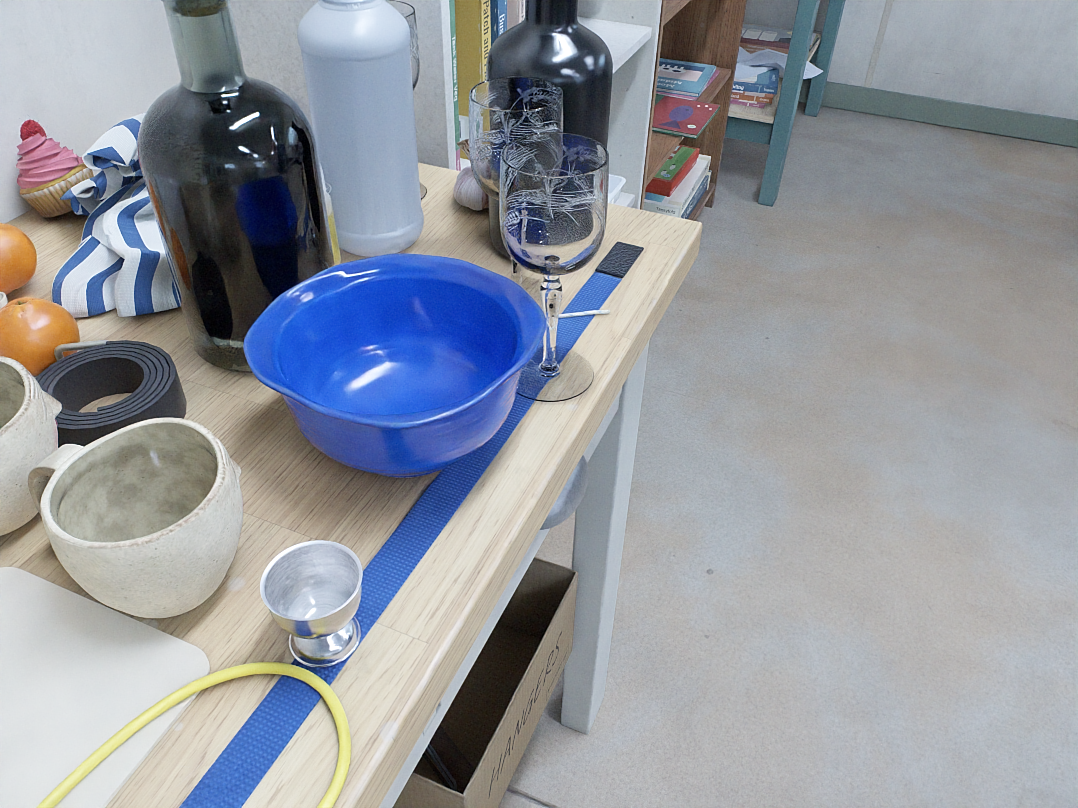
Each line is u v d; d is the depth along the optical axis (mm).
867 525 1607
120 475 482
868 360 1995
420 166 906
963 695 1342
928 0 2840
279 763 411
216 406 608
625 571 1518
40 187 773
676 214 2198
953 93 2972
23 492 493
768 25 3082
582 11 1562
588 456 806
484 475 560
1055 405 1880
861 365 1980
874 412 1854
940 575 1520
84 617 469
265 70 970
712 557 1544
